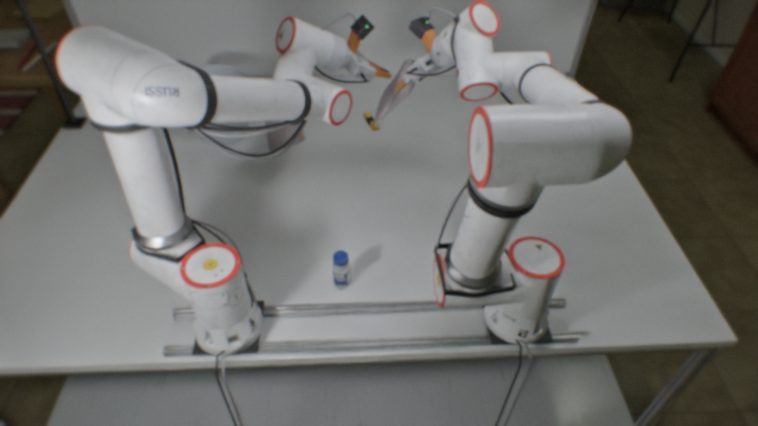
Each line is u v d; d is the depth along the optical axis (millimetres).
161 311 1234
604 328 1237
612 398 1736
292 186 1571
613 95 3591
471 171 785
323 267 1346
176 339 1180
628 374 2056
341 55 1167
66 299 1250
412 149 1722
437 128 1814
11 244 1370
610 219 1509
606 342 1209
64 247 1368
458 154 1710
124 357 1144
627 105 3503
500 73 1054
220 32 1901
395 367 1795
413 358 1188
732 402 1983
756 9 2988
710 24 4089
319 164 1650
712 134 3286
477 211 840
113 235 1404
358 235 1432
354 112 1870
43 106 3284
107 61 769
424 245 1413
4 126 3101
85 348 1157
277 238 1415
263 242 1403
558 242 1436
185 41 1916
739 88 3134
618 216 1519
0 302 1237
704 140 3235
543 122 695
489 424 1660
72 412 1646
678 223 2688
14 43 2241
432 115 1872
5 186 2620
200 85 794
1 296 1250
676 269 1378
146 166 924
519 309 1113
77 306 1236
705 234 2636
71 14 1807
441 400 1714
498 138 684
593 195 1583
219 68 1697
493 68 1051
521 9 1909
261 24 1889
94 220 1443
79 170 1594
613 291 1318
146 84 754
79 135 1723
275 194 1542
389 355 1173
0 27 2394
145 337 1182
